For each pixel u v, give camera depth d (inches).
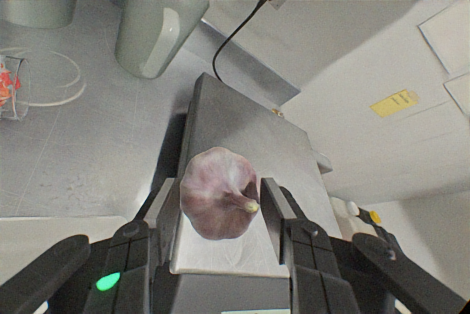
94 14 14.17
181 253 6.32
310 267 2.14
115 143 10.19
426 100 24.21
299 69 21.26
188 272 6.21
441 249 45.10
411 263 2.22
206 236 4.31
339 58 20.00
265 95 23.62
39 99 9.19
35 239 6.73
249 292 7.59
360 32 17.84
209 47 18.84
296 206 3.48
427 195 49.33
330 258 2.25
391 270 2.13
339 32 17.89
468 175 39.55
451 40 18.12
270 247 8.57
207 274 6.56
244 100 13.97
